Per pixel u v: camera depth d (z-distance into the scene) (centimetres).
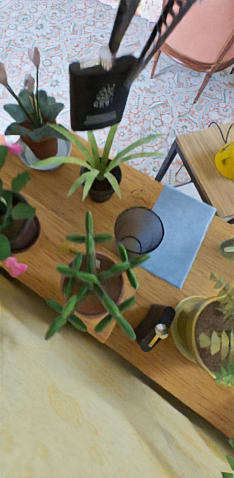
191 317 34.6
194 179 74.9
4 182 41.9
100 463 14.7
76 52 177.0
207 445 33.8
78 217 51.7
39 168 55.1
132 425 23.1
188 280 47.6
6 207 30.2
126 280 36.6
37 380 18.9
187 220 51.7
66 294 17.7
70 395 20.3
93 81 25.1
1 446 11.1
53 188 53.9
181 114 159.0
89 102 27.9
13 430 12.5
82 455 14.3
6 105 45.2
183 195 53.8
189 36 124.0
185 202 53.2
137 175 55.6
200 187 72.8
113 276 21.3
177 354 43.0
